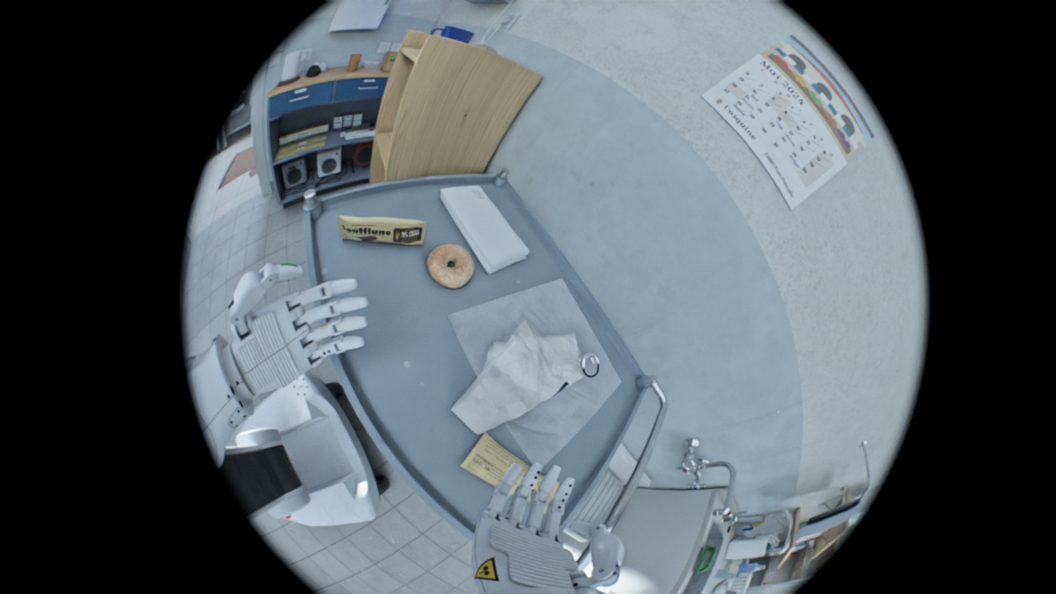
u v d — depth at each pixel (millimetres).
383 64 420
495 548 71
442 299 322
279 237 523
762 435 384
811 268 227
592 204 509
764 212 272
